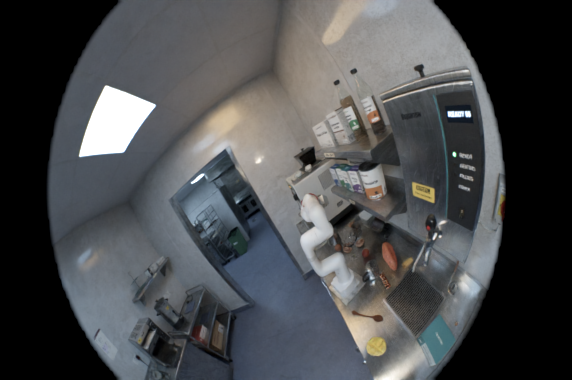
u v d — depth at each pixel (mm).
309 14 452
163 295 1379
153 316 986
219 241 4114
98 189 614
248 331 1629
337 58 561
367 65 427
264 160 1656
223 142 1565
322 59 668
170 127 1175
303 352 1040
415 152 278
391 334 318
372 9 184
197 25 412
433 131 183
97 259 552
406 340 228
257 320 1770
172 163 1525
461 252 125
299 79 1073
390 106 296
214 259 1899
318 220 615
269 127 1591
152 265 1352
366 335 410
